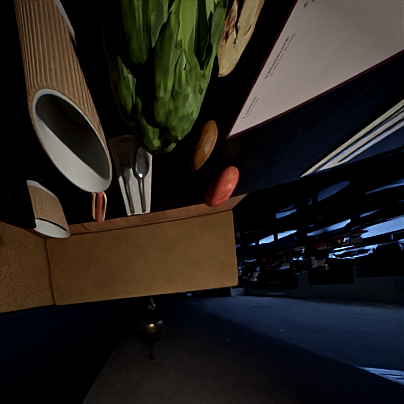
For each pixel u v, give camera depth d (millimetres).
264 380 1427
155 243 921
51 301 978
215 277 897
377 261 3919
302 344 2669
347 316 4114
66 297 978
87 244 957
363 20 202
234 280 890
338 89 248
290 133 283
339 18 194
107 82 186
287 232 1561
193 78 121
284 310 5103
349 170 1064
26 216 165
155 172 297
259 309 5561
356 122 304
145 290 938
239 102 222
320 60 214
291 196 1492
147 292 939
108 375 1732
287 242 3576
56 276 975
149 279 928
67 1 154
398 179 967
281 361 1715
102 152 205
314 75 224
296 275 7470
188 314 4678
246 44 182
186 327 3275
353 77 241
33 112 142
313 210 1457
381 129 332
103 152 202
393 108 301
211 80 198
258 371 1553
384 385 1440
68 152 203
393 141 376
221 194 320
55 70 132
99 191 227
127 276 937
